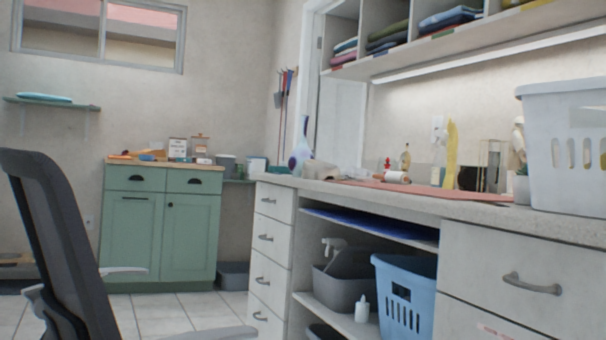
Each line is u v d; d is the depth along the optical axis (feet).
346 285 5.846
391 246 7.263
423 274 5.529
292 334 6.730
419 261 5.525
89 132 12.748
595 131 2.904
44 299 3.280
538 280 2.990
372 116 8.934
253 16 14.245
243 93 14.207
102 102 12.839
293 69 12.549
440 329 3.775
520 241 3.133
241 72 14.166
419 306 4.435
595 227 2.591
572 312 2.769
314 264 6.818
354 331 5.282
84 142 12.712
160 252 11.773
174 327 9.716
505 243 3.244
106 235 11.320
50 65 12.371
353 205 5.285
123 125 13.045
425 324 4.362
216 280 13.190
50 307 3.077
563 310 2.822
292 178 6.553
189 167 11.913
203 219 12.151
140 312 10.467
